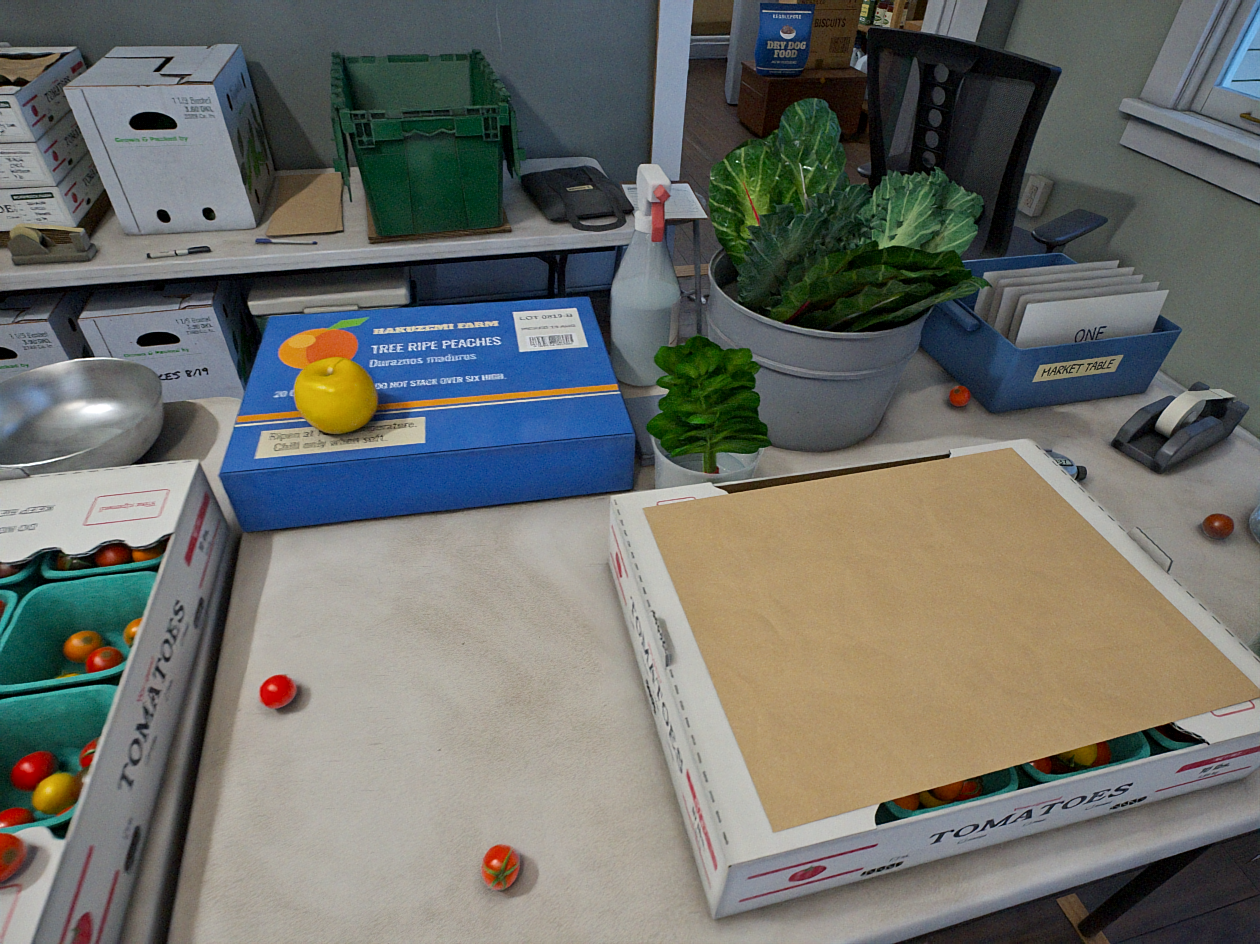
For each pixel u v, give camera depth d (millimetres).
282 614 683
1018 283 964
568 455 773
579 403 811
